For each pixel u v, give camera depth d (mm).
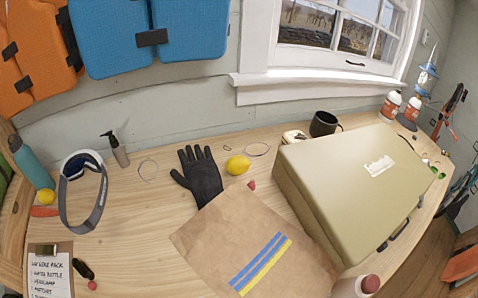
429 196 420
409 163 407
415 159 422
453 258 642
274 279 298
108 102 428
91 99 398
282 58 572
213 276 300
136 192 433
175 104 517
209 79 501
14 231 199
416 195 318
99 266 273
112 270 275
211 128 624
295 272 307
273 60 569
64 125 400
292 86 593
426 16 490
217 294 273
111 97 423
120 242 328
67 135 424
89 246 301
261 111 647
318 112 616
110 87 403
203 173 465
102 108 430
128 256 308
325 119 635
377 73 773
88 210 370
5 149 231
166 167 505
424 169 388
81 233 312
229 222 389
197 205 406
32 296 124
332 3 461
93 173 463
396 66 767
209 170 474
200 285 286
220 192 428
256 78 492
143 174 480
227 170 478
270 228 384
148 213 393
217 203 396
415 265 844
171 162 520
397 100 675
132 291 252
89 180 441
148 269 295
